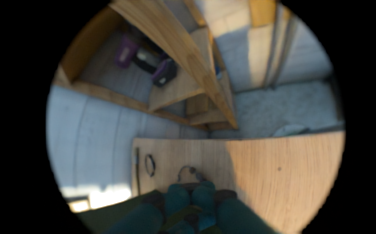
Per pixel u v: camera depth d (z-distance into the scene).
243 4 0.183
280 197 0.059
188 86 0.244
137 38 0.144
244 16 0.236
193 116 0.670
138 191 0.229
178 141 0.167
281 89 0.673
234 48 0.436
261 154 0.085
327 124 0.360
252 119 0.825
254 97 0.845
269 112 0.730
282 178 0.065
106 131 0.250
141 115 0.391
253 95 0.855
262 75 0.625
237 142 0.105
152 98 0.385
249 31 0.307
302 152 0.058
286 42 0.286
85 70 0.171
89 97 0.197
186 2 0.184
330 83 0.310
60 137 0.114
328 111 0.358
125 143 0.312
